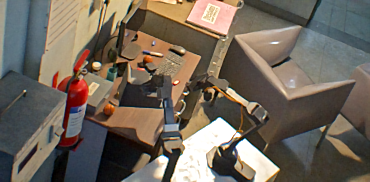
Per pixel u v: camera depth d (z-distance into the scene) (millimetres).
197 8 3650
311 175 3874
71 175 3014
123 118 2772
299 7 5562
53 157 2866
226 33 3499
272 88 3482
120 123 2737
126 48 3242
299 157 3992
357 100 3960
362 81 3905
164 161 2799
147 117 2829
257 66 3597
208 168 2849
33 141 1897
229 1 3898
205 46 3522
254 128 2710
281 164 3876
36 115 1938
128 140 3346
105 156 3017
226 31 3519
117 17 3349
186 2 3707
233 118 4133
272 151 3960
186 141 2964
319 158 4048
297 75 4004
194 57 3390
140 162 3056
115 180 3059
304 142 4147
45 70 2250
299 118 3587
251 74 3647
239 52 3744
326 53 5342
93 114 2720
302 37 5462
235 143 2804
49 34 2129
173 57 3292
